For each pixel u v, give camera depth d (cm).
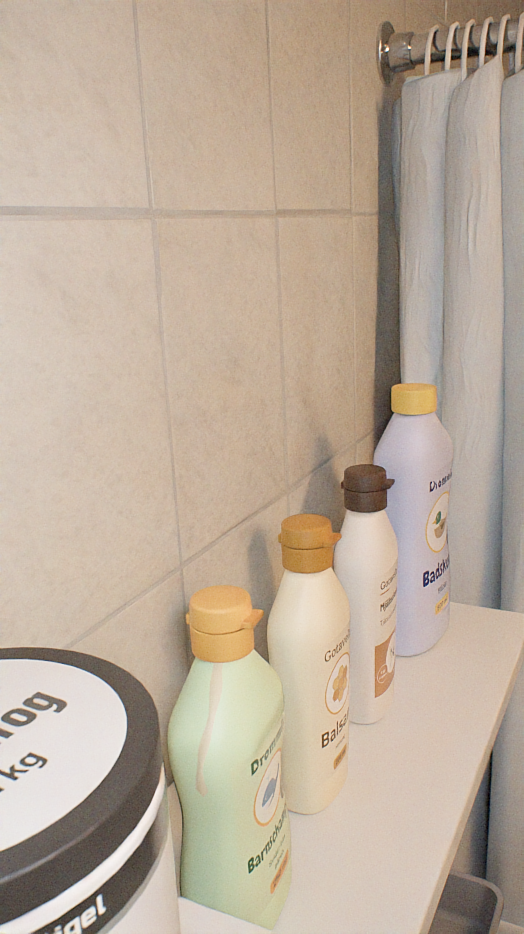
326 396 66.8
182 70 43.8
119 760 22.0
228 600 34.5
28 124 33.9
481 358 70.5
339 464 71.0
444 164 68.9
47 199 35.3
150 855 22.0
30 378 35.3
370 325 75.1
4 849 19.0
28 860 18.6
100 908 20.1
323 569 42.5
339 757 46.0
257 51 51.1
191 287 46.5
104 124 38.3
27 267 34.6
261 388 55.8
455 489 74.3
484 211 67.1
